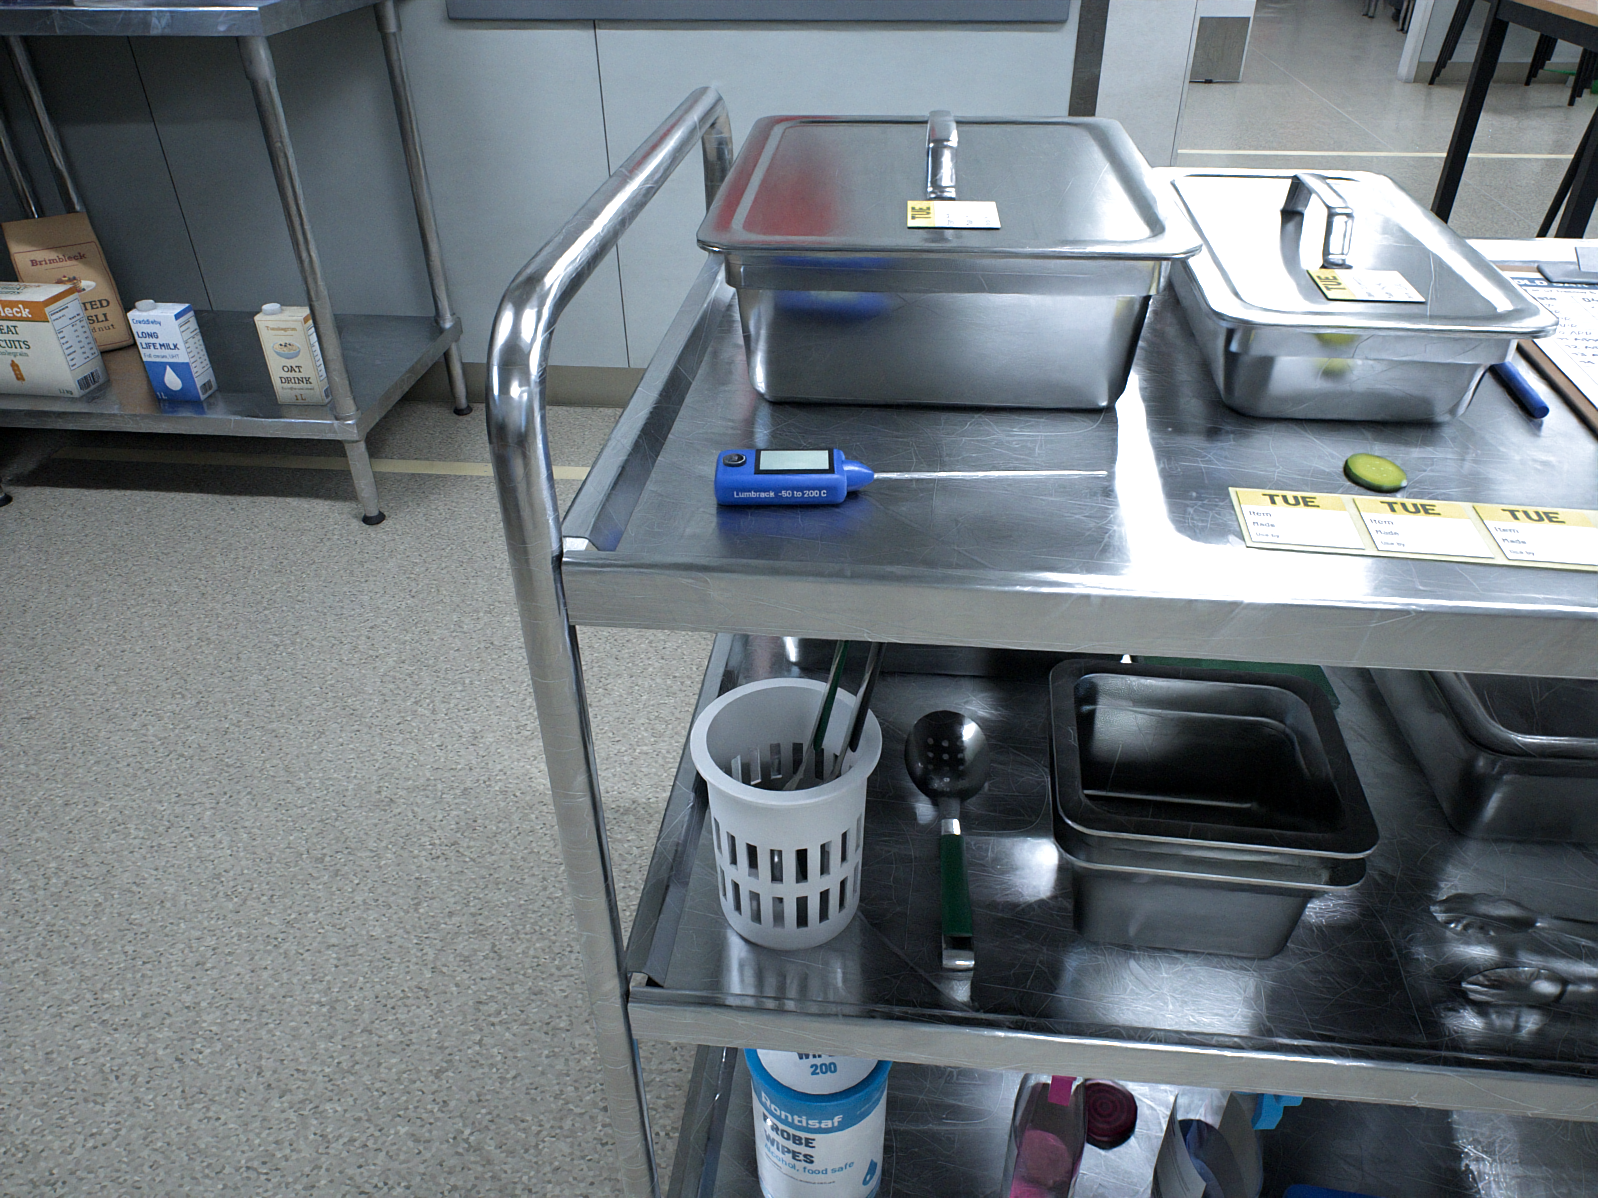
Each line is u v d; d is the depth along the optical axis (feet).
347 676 5.952
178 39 7.532
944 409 2.174
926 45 7.086
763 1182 3.083
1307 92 18.609
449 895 4.717
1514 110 17.290
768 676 3.150
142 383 7.352
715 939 2.404
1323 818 2.216
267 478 7.796
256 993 4.328
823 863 2.292
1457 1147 3.238
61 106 7.861
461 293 8.320
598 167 7.712
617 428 2.029
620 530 1.801
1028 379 2.103
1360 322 1.919
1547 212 11.715
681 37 7.207
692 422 2.137
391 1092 3.981
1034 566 1.709
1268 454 2.005
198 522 7.305
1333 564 1.705
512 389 1.530
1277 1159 3.215
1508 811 2.527
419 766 5.372
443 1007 4.268
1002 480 1.935
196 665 6.045
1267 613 1.582
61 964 4.448
